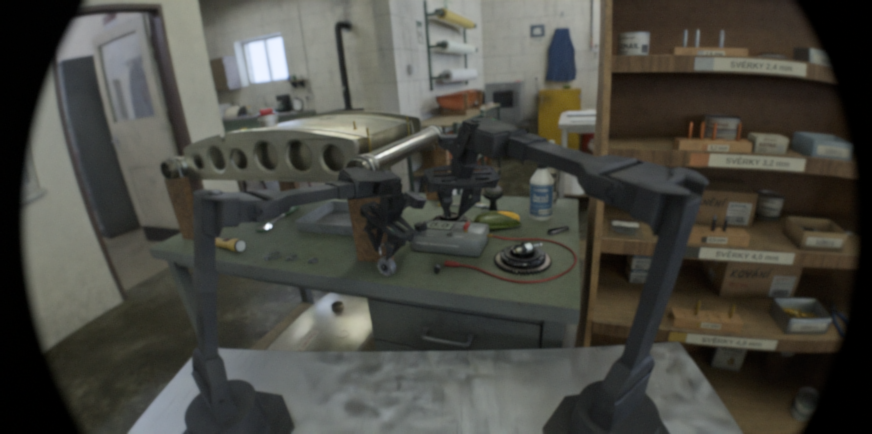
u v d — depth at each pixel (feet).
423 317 3.051
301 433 2.008
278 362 2.579
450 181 2.363
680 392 2.054
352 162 2.960
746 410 3.623
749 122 3.457
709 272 3.879
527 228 3.707
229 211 1.616
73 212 6.614
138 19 8.001
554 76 16.639
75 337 6.405
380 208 2.640
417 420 2.066
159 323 6.901
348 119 4.072
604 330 3.390
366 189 2.343
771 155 2.705
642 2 3.399
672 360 2.305
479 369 2.410
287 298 7.595
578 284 2.689
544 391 2.193
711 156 2.879
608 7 2.961
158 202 10.246
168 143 9.201
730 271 3.464
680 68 2.878
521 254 2.948
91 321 6.969
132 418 4.635
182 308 7.402
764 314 3.239
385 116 4.319
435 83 11.744
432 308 2.997
